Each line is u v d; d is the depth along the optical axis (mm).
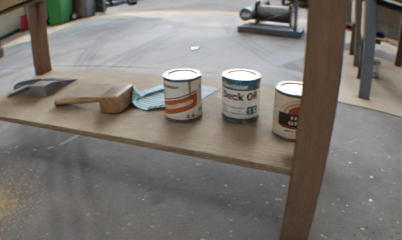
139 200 974
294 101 756
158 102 1040
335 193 985
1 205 935
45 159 1181
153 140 830
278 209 931
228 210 933
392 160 1142
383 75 2135
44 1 1283
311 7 505
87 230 861
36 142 1304
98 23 4587
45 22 1351
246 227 873
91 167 1129
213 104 1020
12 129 1437
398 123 1432
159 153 1201
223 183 1042
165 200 974
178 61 2264
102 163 1150
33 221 882
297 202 741
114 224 885
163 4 6638
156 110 989
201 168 1114
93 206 949
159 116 952
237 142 815
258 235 846
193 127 887
